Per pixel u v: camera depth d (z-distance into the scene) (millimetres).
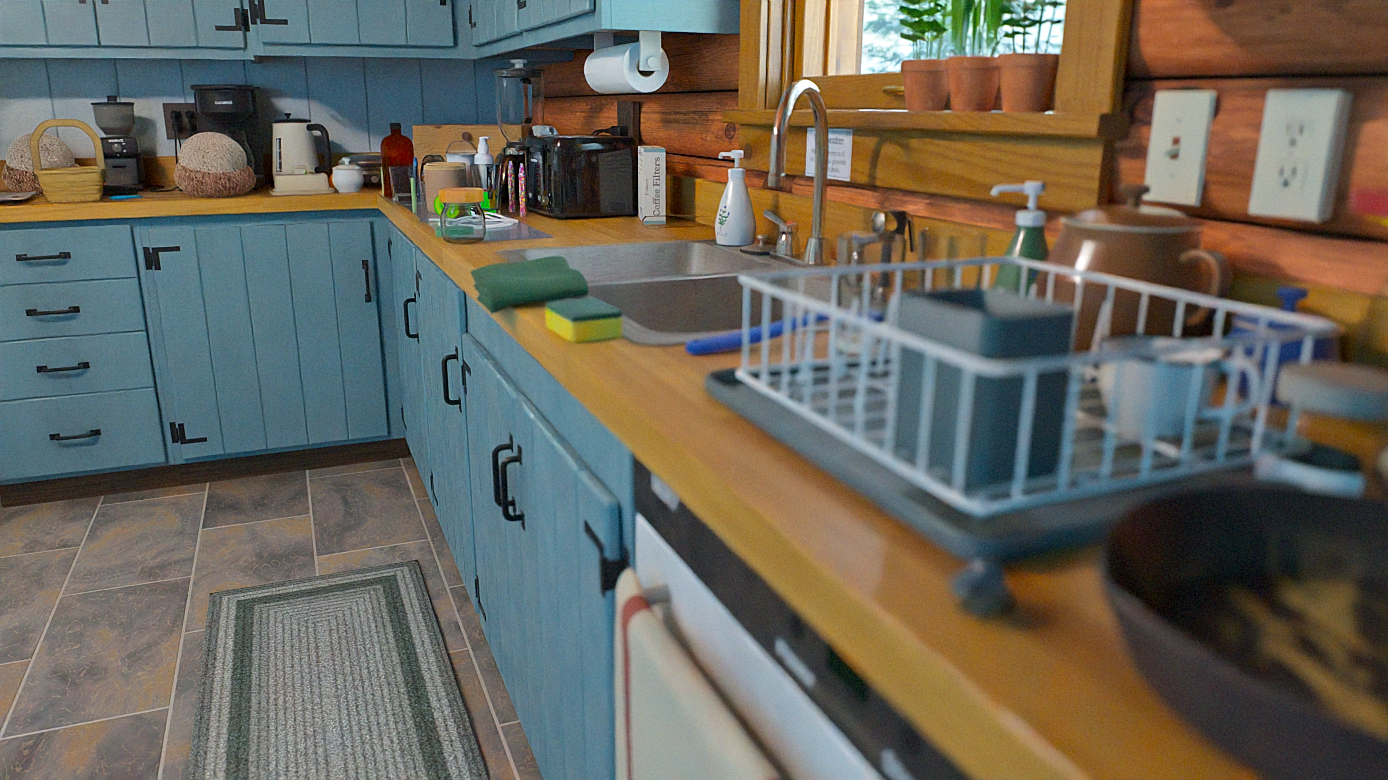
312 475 3135
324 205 2879
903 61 1406
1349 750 332
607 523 1053
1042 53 1185
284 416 3019
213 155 2773
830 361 909
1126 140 1103
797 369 932
